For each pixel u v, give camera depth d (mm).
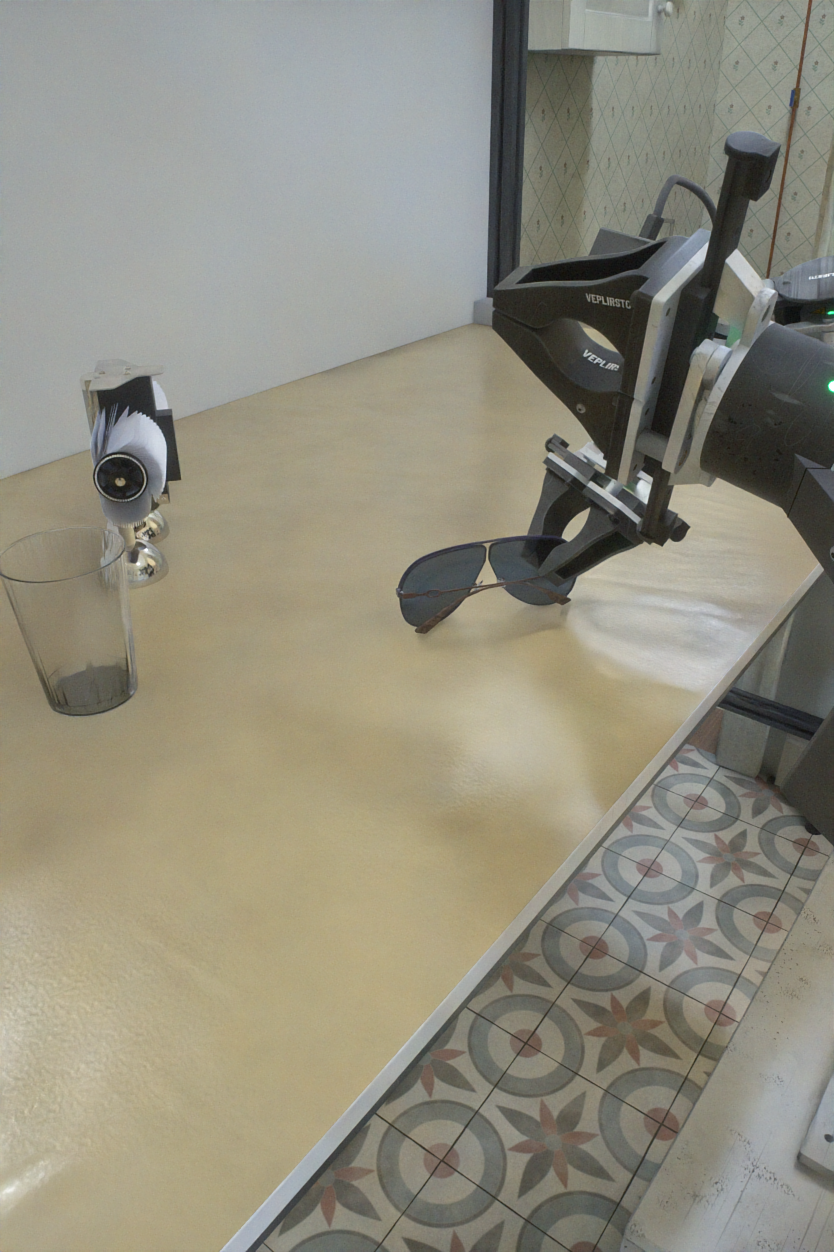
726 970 1332
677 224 3122
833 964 777
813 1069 692
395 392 1186
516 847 484
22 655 651
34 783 531
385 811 509
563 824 499
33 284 905
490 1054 1221
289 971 417
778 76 2941
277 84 1060
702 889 1468
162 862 477
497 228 1470
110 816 507
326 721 581
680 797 1658
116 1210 326
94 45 873
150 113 945
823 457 287
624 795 523
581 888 1474
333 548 794
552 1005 1286
